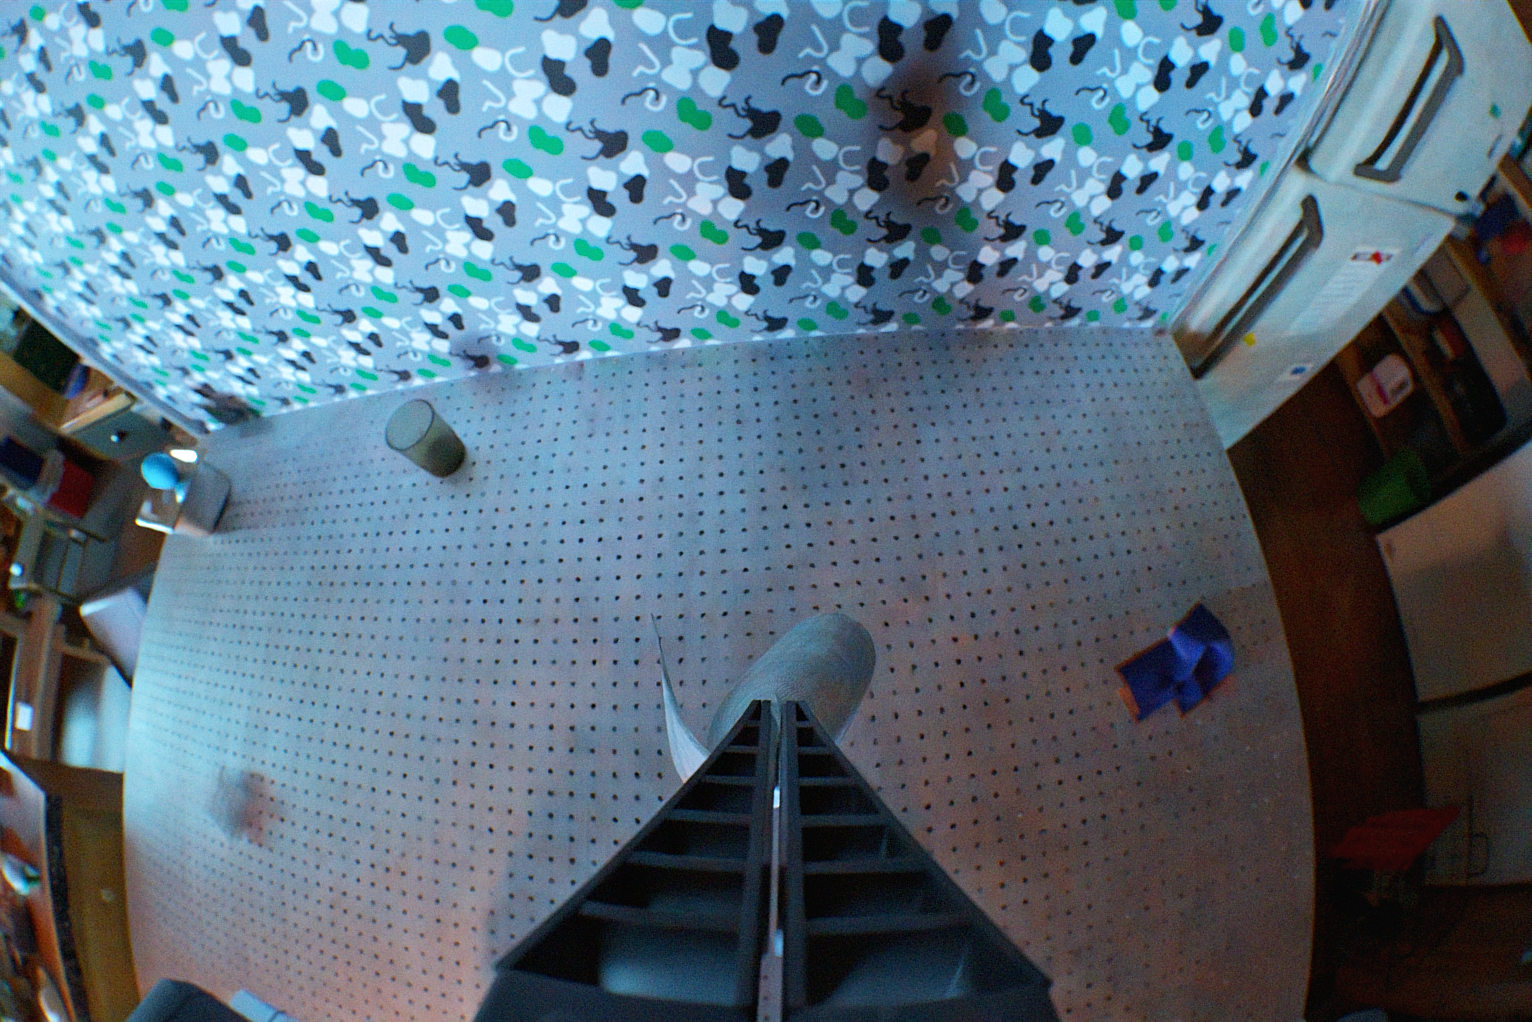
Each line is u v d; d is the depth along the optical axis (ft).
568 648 1.915
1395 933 1.417
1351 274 1.884
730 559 2.010
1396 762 2.883
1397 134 0.902
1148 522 1.882
